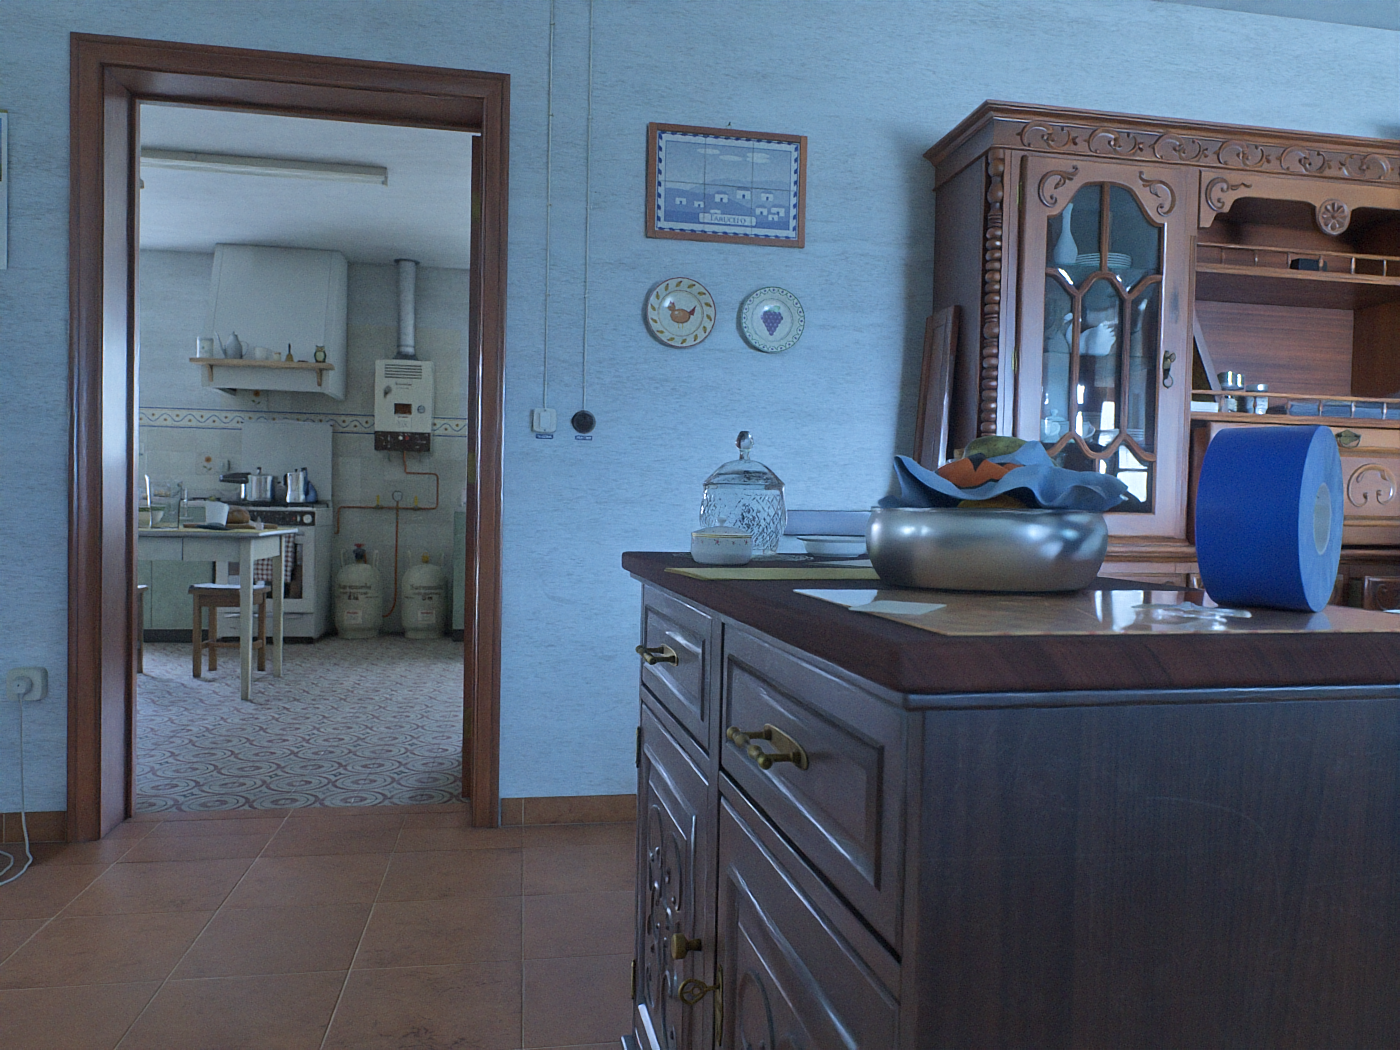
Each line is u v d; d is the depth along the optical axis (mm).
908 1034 569
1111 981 589
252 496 6428
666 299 2879
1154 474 2723
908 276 3012
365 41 2719
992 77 3039
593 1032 1747
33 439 2606
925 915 561
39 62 2581
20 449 2602
